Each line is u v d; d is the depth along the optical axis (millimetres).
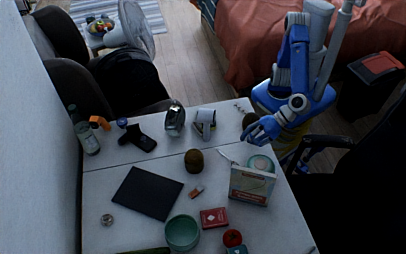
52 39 1620
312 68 1394
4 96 698
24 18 1394
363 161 1159
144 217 1030
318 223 1255
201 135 1263
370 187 1089
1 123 664
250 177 928
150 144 1222
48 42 1527
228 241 918
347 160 1261
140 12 1661
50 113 1012
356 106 2148
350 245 1180
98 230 996
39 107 920
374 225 1022
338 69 2567
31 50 917
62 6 3779
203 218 1007
